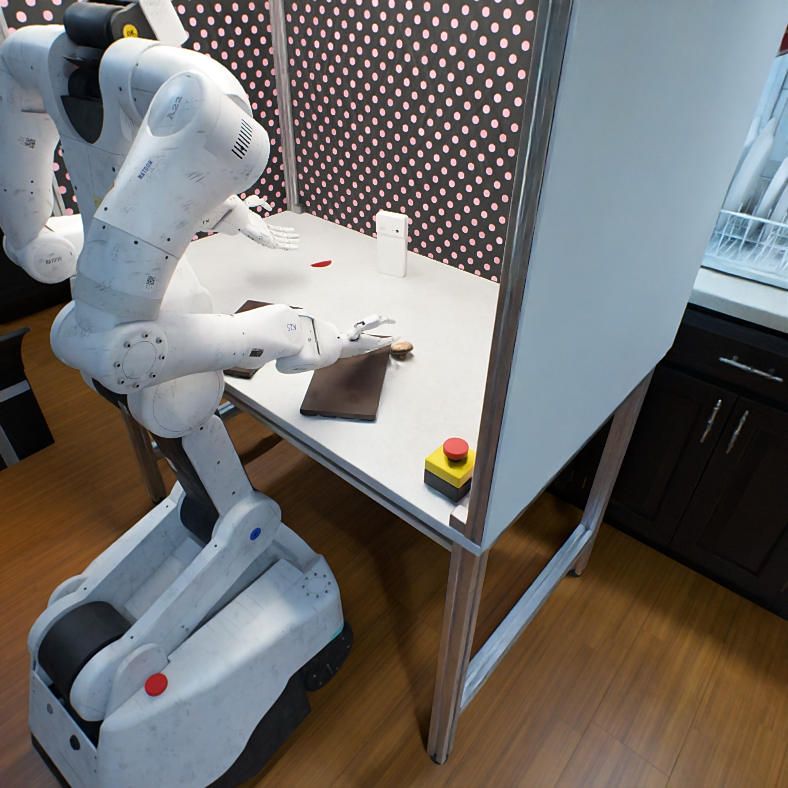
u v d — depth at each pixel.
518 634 1.411
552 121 0.507
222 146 0.625
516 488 0.847
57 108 0.786
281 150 1.822
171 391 0.926
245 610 1.242
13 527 1.878
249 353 0.846
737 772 1.358
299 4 1.563
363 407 1.078
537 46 0.487
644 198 0.755
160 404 0.919
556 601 1.708
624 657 1.575
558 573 1.522
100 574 1.192
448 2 1.292
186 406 0.963
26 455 2.128
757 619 1.676
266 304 1.383
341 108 1.627
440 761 1.330
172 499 1.276
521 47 1.232
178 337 0.699
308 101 1.697
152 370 0.676
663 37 0.597
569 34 0.467
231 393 1.193
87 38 0.731
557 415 0.854
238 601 1.259
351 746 1.383
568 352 0.775
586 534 1.627
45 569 1.755
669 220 0.884
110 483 2.041
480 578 0.954
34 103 0.876
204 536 1.231
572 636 1.621
